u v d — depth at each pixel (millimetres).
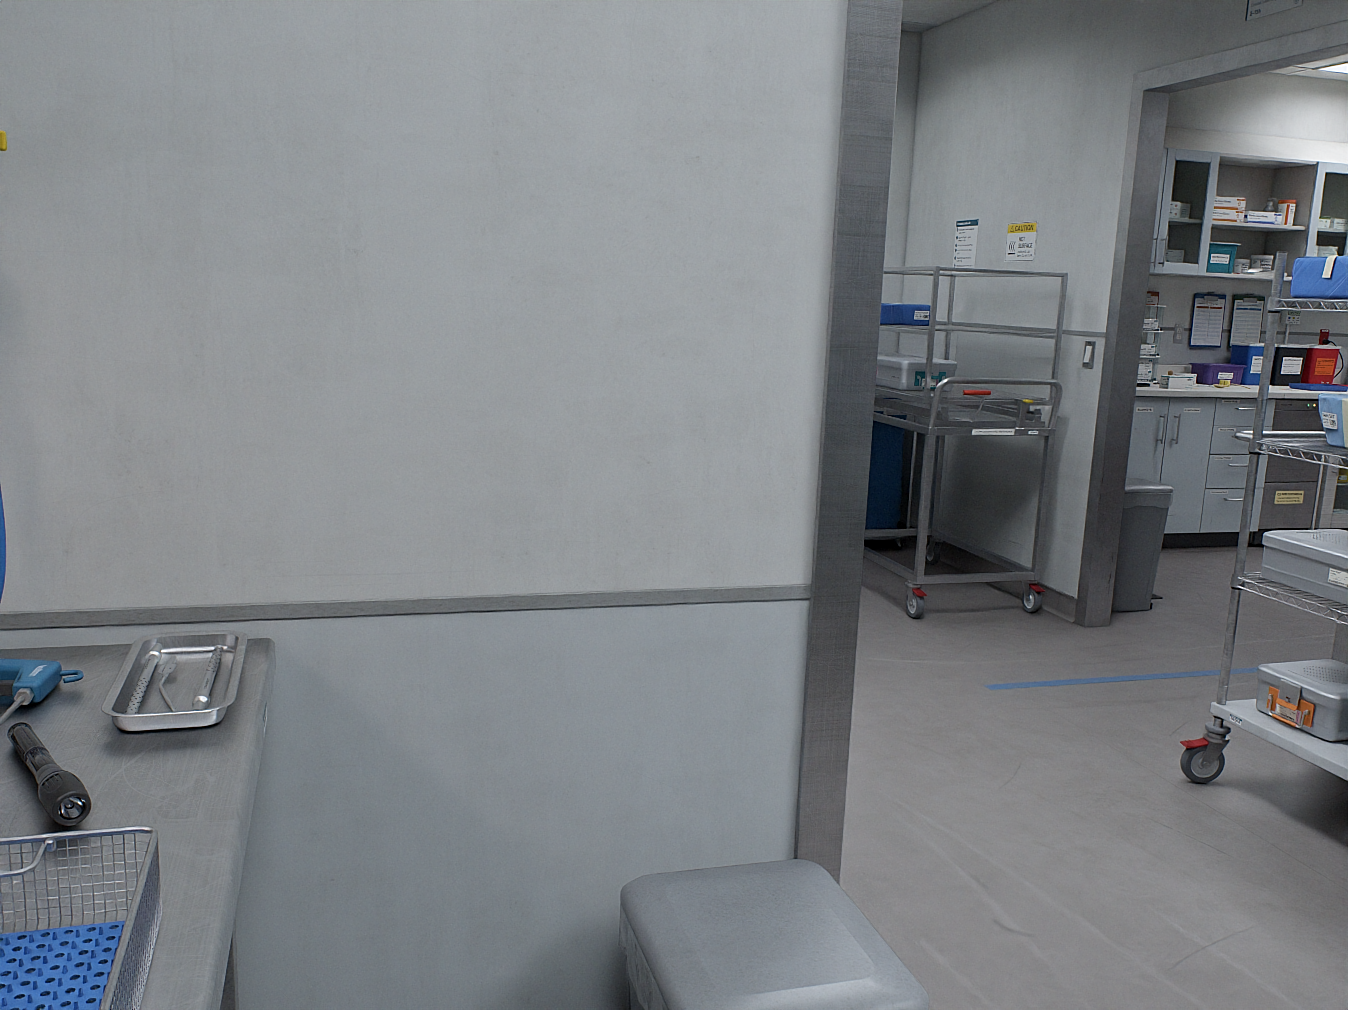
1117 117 4642
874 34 1484
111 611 1372
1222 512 6540
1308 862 2859
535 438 1476
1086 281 4852
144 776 1003
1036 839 2926
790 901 1499
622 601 1548
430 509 1457
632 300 1476
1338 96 6982
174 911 794
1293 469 6639
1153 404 6273
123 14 1260
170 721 1101
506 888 1584
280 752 1463
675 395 1516
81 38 1253
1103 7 4716
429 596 1478
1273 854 2894
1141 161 4530
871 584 5472
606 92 1417
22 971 709
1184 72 4253
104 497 1349
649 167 1450
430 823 1536
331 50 1324
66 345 1307
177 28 1277
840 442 1581
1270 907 2634
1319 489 6725
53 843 747
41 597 1351
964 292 5803
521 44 1379
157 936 763
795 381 1559
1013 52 5349
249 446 1382
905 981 1340
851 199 1518
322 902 1516
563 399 1476
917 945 2423
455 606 1486
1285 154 6648
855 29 1476
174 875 841
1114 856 2851
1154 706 3942
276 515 1406
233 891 852
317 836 1497
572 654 1545
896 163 6287
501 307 1433
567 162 1421
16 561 1336
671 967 1351
